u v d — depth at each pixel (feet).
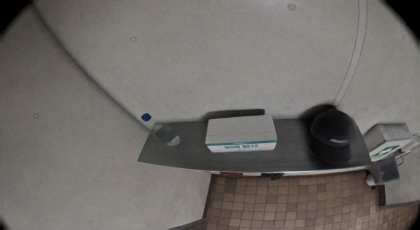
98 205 1.324
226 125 1.499
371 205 2.563
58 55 0.795
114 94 1.710
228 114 1.825
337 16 0.353
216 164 1.549
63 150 1.057
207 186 5.853
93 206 1.239
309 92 1.183
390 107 0.807
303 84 1.114
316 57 0.793
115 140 1.882
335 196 4.027
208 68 1.181
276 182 5.688
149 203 2.381
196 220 4.465
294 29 0.630
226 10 0.609
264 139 1.259
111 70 1.266
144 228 2.006
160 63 1.170
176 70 1.245
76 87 1.198
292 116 1.616
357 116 1.244
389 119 0.983
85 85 1.324
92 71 1.267
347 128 0.941
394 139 0.873
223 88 1.402
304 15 0.482
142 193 2.268
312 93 1.182
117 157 1.886
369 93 0.846
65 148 1.087
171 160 1.751
